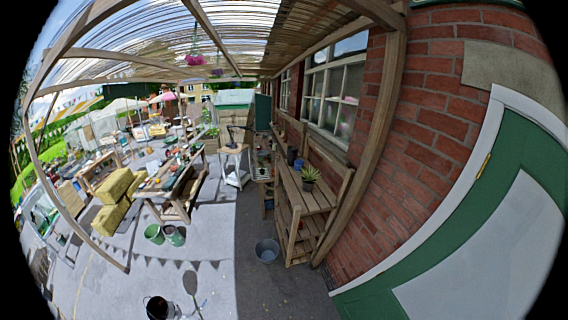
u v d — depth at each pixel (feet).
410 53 1.077
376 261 1.922
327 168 3.803
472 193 0.620
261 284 3.798
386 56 1.246
